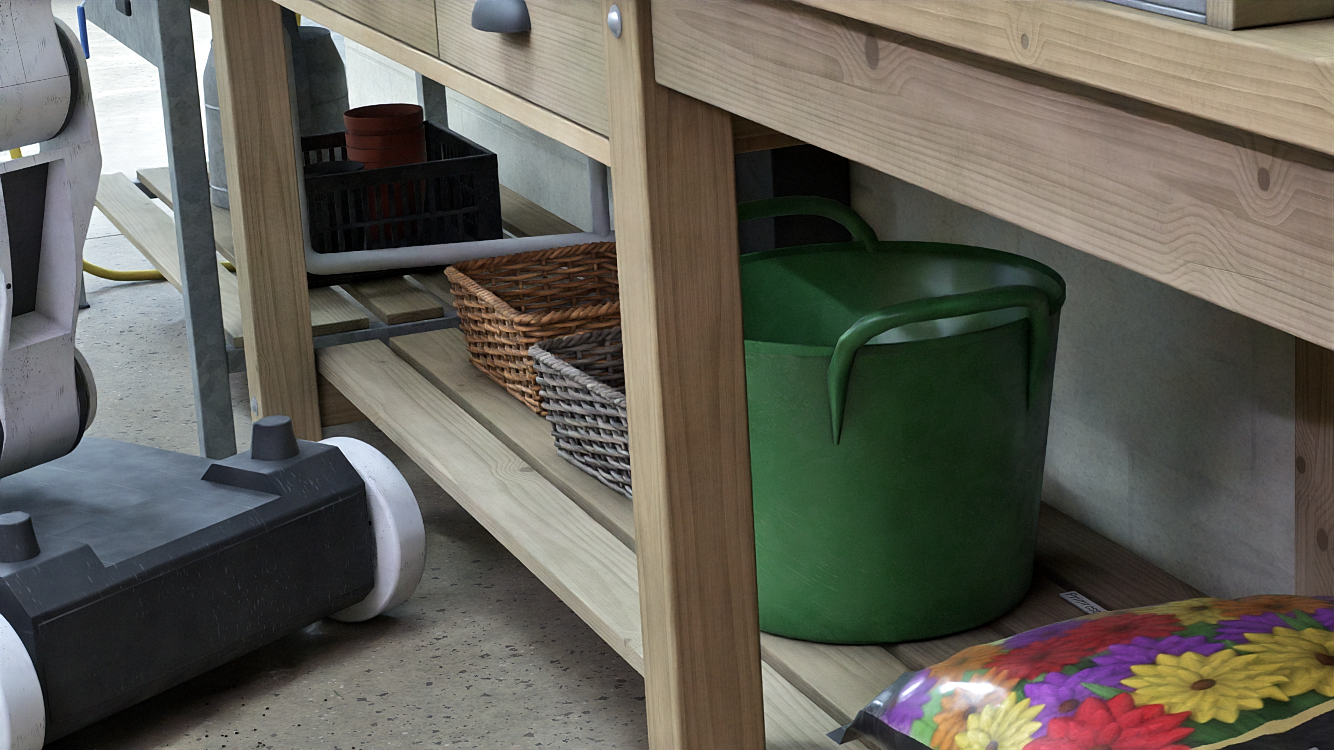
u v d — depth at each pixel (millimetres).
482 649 2966
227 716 2829
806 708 2223
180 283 3761
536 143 4450
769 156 3285
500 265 3262
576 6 2034
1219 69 1170
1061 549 2543
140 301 4539
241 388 4003
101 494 3001
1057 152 1401
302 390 3329
